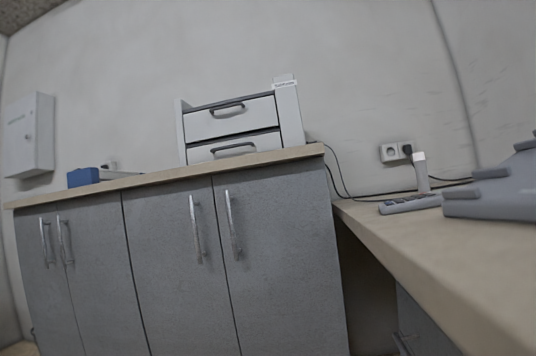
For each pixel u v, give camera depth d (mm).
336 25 1220
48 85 1469
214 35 1306
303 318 652
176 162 1291
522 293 83
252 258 680
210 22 1315
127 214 738
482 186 259
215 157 770
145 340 710
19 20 1491
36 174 1416
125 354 718
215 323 683
